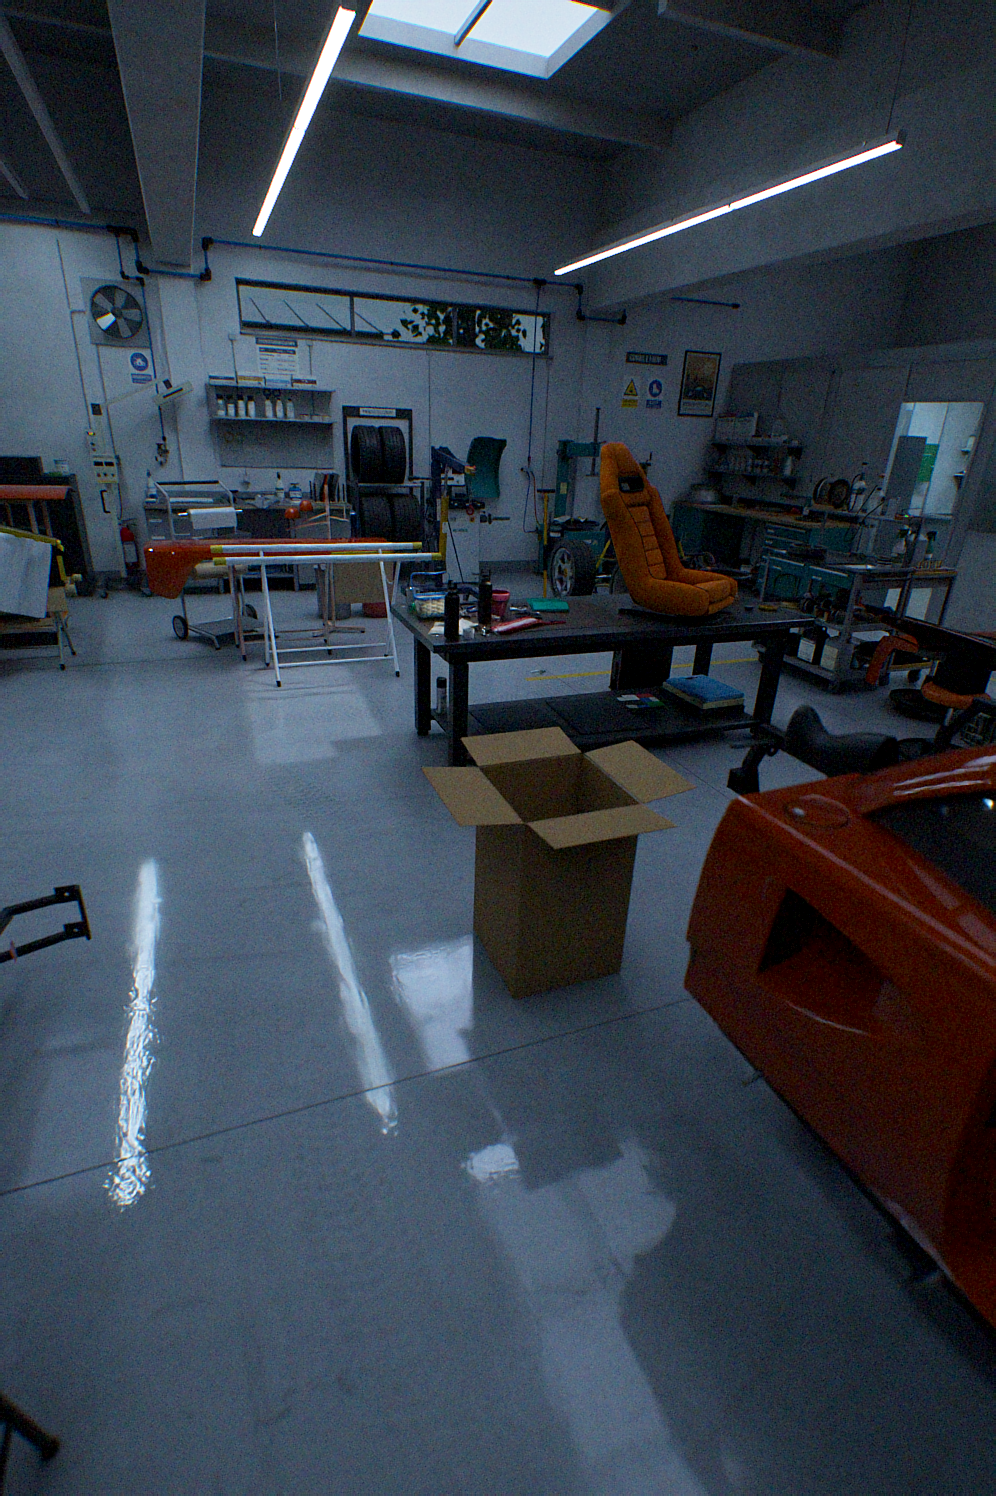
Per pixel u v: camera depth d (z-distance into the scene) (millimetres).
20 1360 1427
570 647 3764
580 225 8149
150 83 3149
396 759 4051
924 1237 1183
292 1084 2045
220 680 5140
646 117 6757
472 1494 1275
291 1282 1576
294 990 2381
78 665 5315
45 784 3614
